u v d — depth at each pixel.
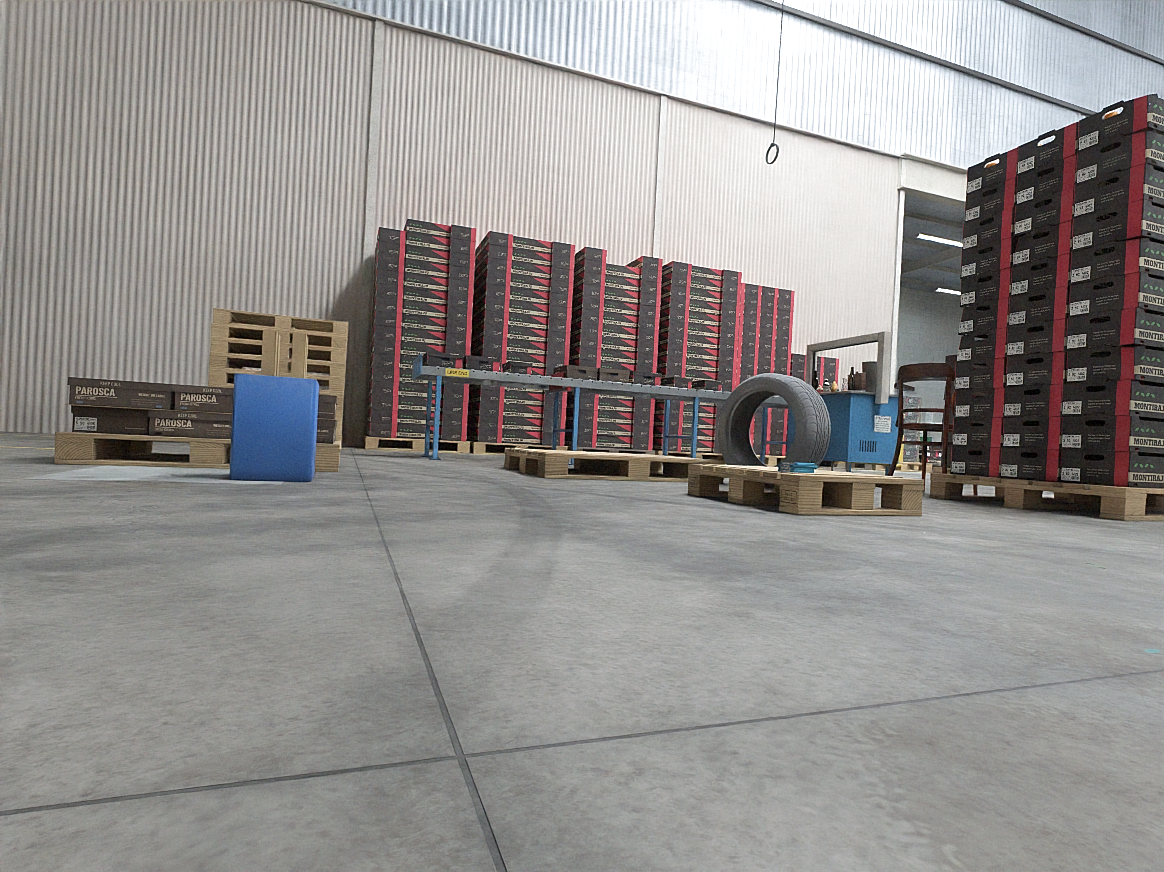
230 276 7.822
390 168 8.442
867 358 11.275
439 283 7.701
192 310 7.690
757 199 10.411
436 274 7.688
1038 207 3.504
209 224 7.725
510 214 9.001
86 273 7.320
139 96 7.452
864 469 9.972
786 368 10.014
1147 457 2.930
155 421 3.065
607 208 9.506
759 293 9.801
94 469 2.707
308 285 8.128
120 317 7.436
